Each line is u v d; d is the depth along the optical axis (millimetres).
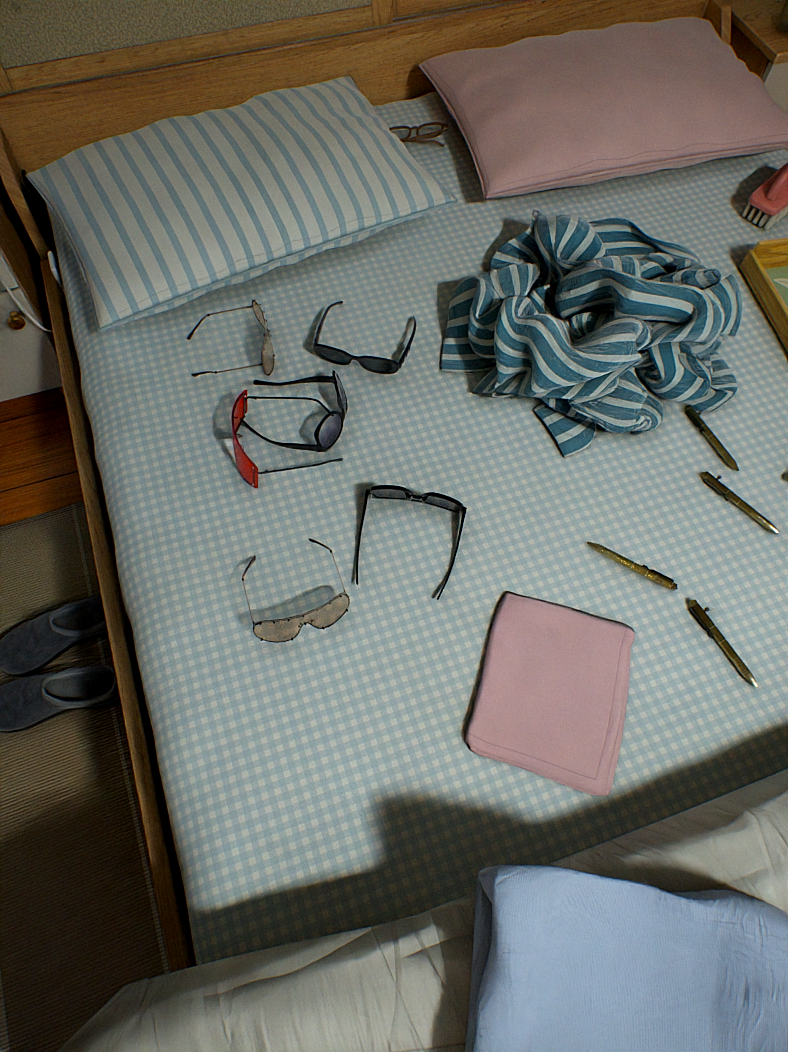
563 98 1355
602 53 1407
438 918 728
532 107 1347
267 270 1250
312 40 1453
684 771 912
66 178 1264
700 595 1023
